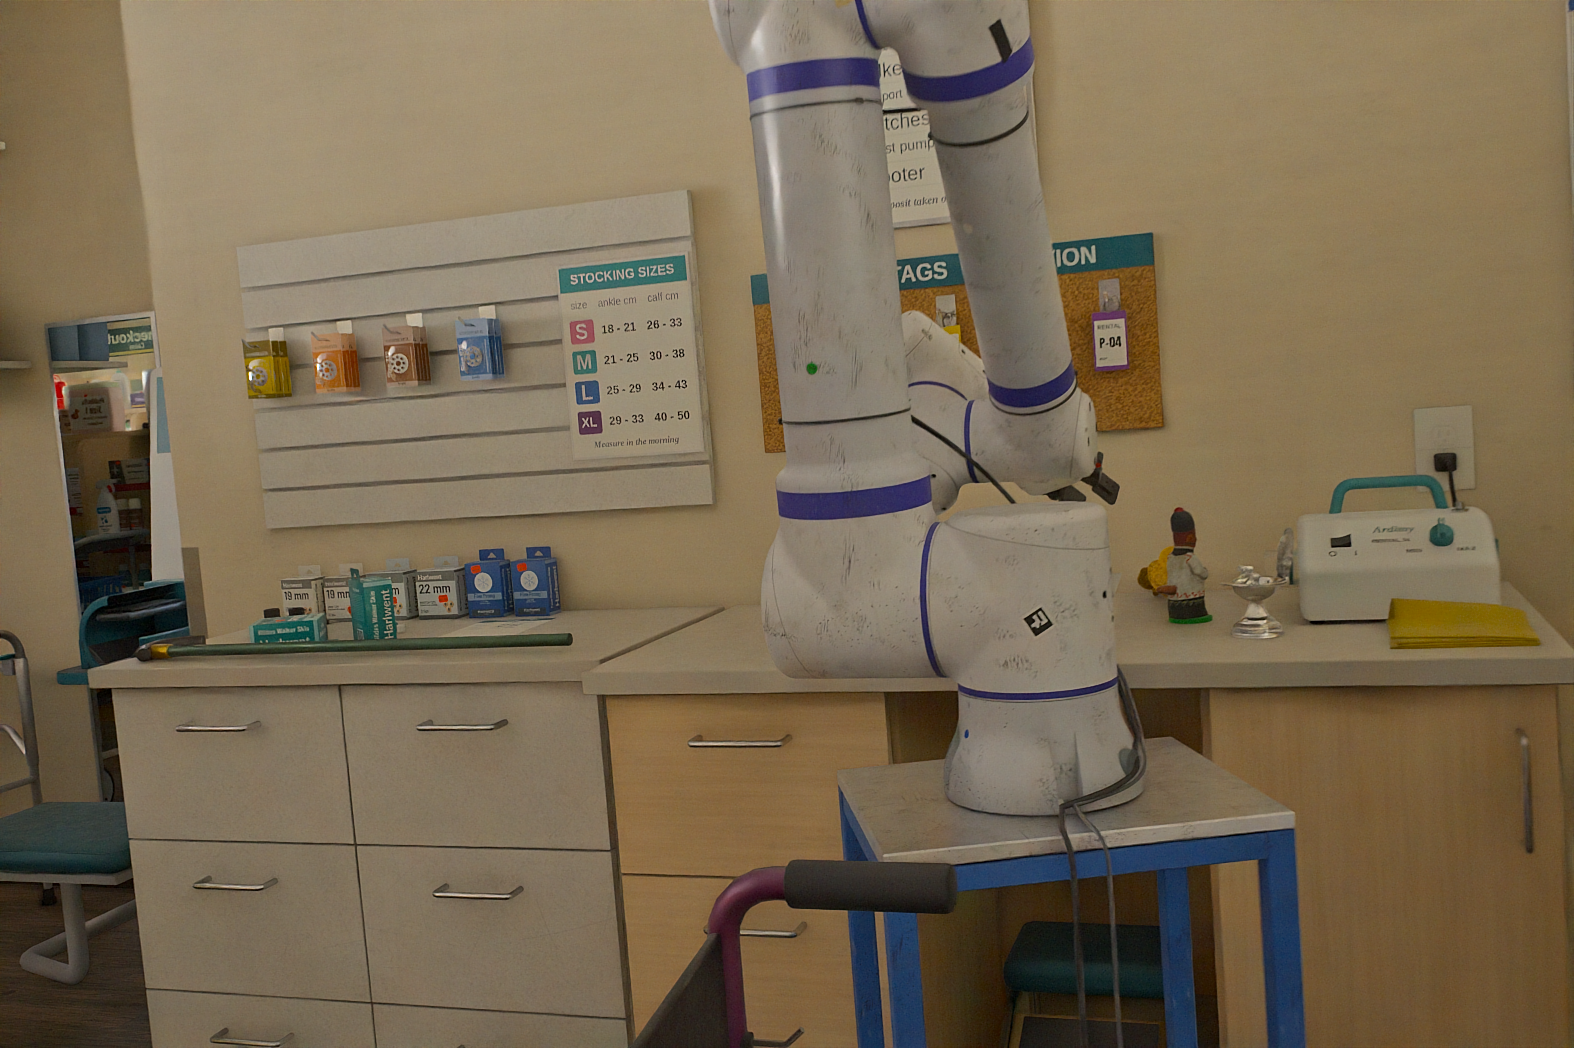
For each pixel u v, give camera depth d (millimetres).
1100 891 2445
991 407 1738
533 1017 2270
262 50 2798
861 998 1651
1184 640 1932
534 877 2245
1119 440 2375
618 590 2679
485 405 2704
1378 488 2261
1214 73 2275
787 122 1426
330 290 2782
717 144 2536
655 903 2072
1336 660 1733
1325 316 2260
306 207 2803
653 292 2571
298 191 2805
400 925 2330
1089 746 1431
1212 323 2312
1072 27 2333
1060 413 1692
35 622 4332
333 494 2825
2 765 4426
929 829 1404
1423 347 2221
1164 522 2365
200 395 2922
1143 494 2371
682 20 2533
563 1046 2259
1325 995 1799
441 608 2728
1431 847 1744
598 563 2686
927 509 1508
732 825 2023
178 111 2871
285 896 2393
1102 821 1387
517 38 2632
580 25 2592
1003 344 1632
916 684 1895
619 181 2599
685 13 2530
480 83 2664
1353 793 1766
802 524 1489
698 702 2021
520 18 2627
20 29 4135
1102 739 1441
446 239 2694
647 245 2587
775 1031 2034
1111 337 2322
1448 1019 1758
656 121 2566
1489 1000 1741
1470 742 1719
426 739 2280
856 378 1458
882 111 1470
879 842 1376
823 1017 2010
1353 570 1949
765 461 2566
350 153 2762
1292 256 2266
